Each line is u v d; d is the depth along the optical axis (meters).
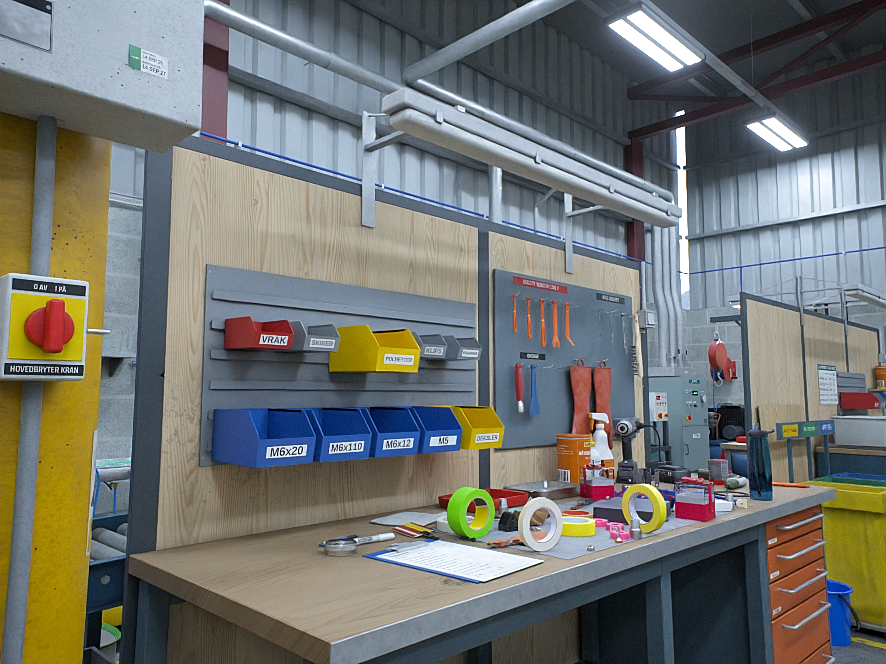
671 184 9.851
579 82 8.247
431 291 2.221
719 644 2.314
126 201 4.191
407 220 2.166
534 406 2.489
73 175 0.954
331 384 1.892
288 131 5.202
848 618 3.468
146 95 0.885
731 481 2.548
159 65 0.900
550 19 7.743
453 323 2.265
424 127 1.694
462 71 6.709
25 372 0.820
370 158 2.063
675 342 8.439
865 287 4.558
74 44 0.828
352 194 2.012
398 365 1.792
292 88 5.257
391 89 5.376
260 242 1.780
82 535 0.960
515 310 2.456
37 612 0.886
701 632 2.359
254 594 1.188
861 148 8.400
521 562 1.393
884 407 5.402
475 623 1.237
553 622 2.564
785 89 7.627
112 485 3.359
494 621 1.274
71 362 0.856
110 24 0.860
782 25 7.931
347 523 1.839
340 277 1.959
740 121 9.433
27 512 0.847
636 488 1.739
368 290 2.022
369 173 2.056
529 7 4.564
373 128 2.081
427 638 1.086
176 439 1.587
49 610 0.900
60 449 0.919
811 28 7.488
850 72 7.211
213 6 4.312
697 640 2.367
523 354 2.525
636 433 3.107
